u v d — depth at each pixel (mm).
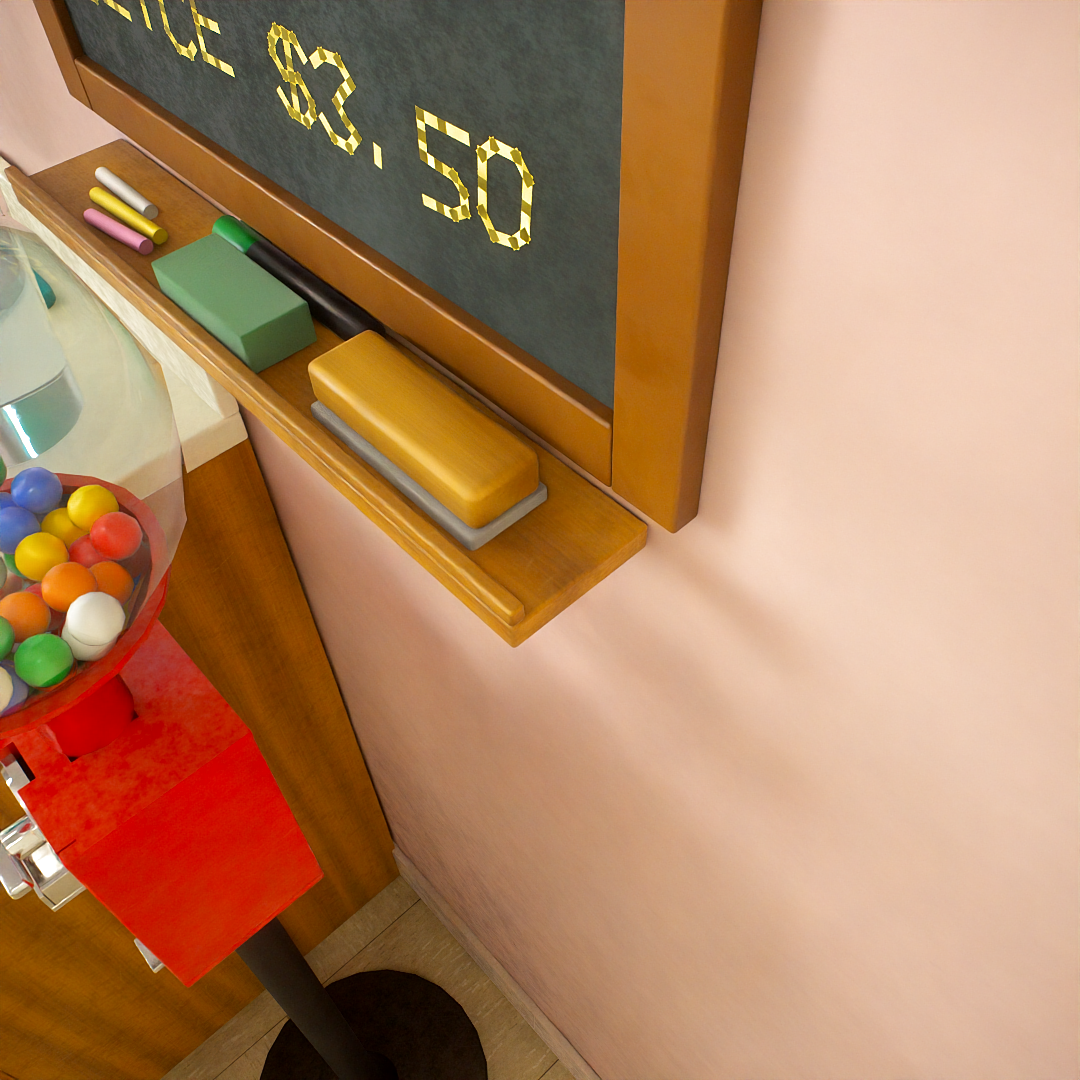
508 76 326
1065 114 211
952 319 260
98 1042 1189
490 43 324
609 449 392
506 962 1310
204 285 511
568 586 410
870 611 351
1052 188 222
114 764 552
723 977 686
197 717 570
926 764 375
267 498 878
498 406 441
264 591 944
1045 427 257
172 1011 1271
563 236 351
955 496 292
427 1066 1322
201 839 588
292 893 704
